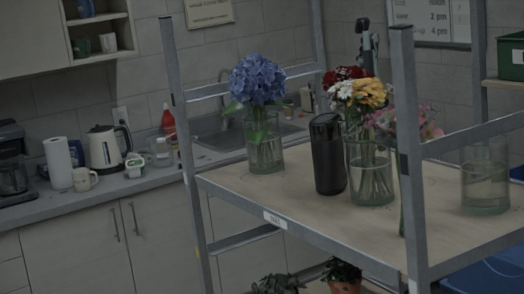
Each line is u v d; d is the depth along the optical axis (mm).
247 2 4121
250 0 4129
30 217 3050
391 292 2340
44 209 3089
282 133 4009
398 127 1263
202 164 3453
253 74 2012
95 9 3641
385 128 1438
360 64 3903
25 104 3571
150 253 3418
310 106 4182
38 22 3235
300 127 3893
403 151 1267
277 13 4237
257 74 2033
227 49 4105
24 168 3362
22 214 3060
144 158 3693
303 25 4346
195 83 4036
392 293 2337
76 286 3252
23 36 3211
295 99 4390
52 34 3275
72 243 3208
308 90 4156
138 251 3383
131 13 3452
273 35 4248
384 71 4025
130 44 3525
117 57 3452
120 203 3296
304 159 2200
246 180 2071
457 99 3587
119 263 3343
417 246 1304
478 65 2857
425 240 1312
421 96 3810
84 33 3632
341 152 1855
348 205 1775
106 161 3479
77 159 3626
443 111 3694
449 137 1341
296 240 3857
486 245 1447
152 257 3427
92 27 3648
